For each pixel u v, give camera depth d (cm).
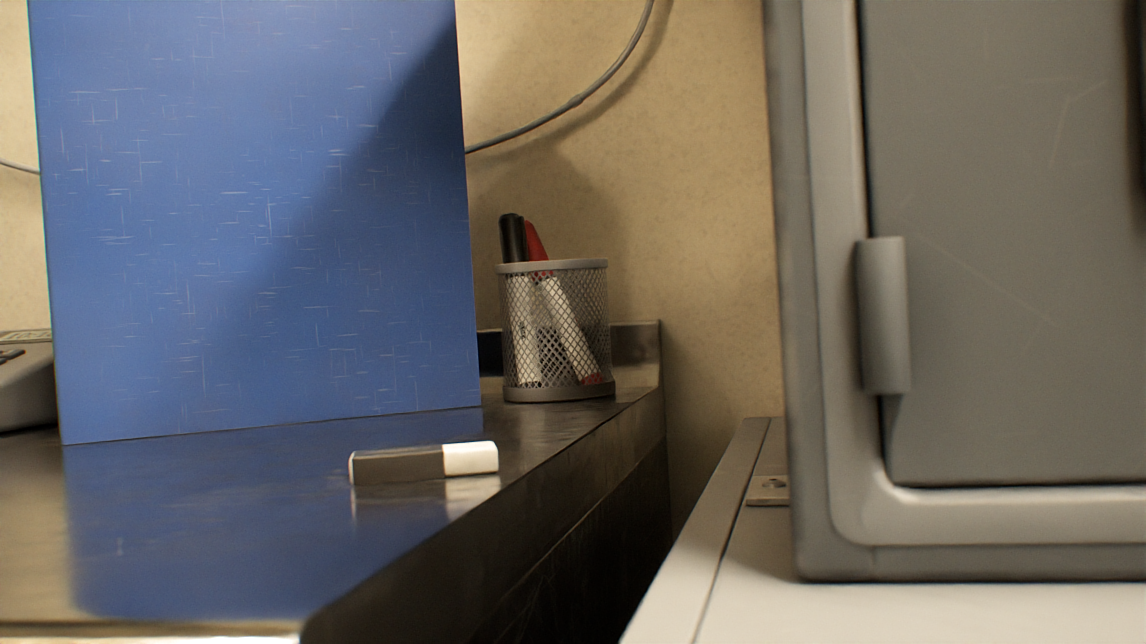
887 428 38.0
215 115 73.3
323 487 47.4
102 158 71.0
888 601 36.2
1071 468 36.8
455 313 78.9
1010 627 32.8
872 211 37.9
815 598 37.1
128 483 52.3
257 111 74.2
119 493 49.4
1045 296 36.7
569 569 54.5
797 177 38.1
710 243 88.9
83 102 70.7
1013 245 36.9
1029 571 37.0
